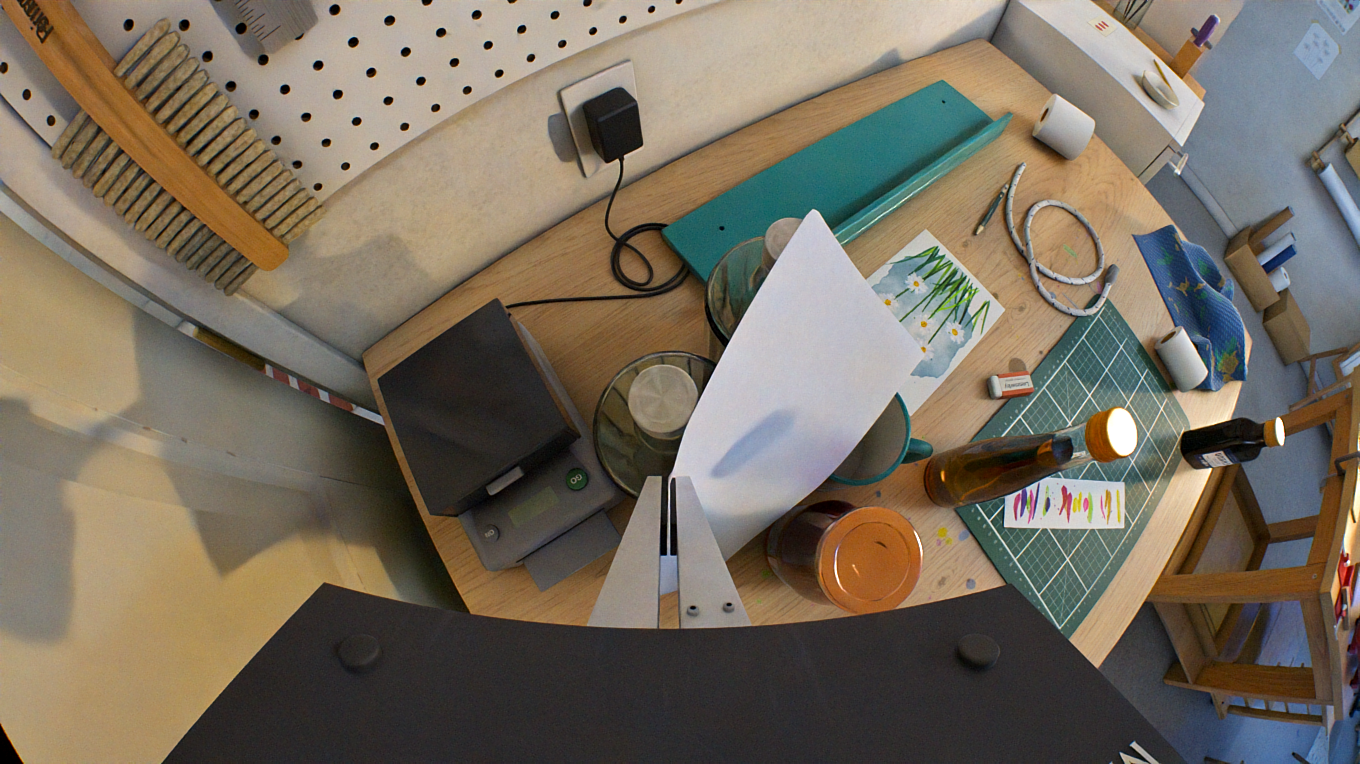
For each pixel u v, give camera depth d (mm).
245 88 160
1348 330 907
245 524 223
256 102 172
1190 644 791
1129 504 354
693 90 438
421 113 263
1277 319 1296
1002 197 494
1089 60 529
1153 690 864
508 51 267
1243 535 889
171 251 166
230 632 154
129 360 165
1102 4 765
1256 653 646
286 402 354
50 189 81
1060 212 496
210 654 129
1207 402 393
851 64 541
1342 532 306
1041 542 349
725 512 238
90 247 127
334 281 340
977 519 361
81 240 119
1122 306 445
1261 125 1110
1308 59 639
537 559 328
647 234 475
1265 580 500
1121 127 547
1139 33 728
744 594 348
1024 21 591
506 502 317
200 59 126
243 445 262
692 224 458
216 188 169
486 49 256
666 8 310
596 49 333
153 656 90
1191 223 1636
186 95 121
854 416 239
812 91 549
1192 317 437
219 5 114
